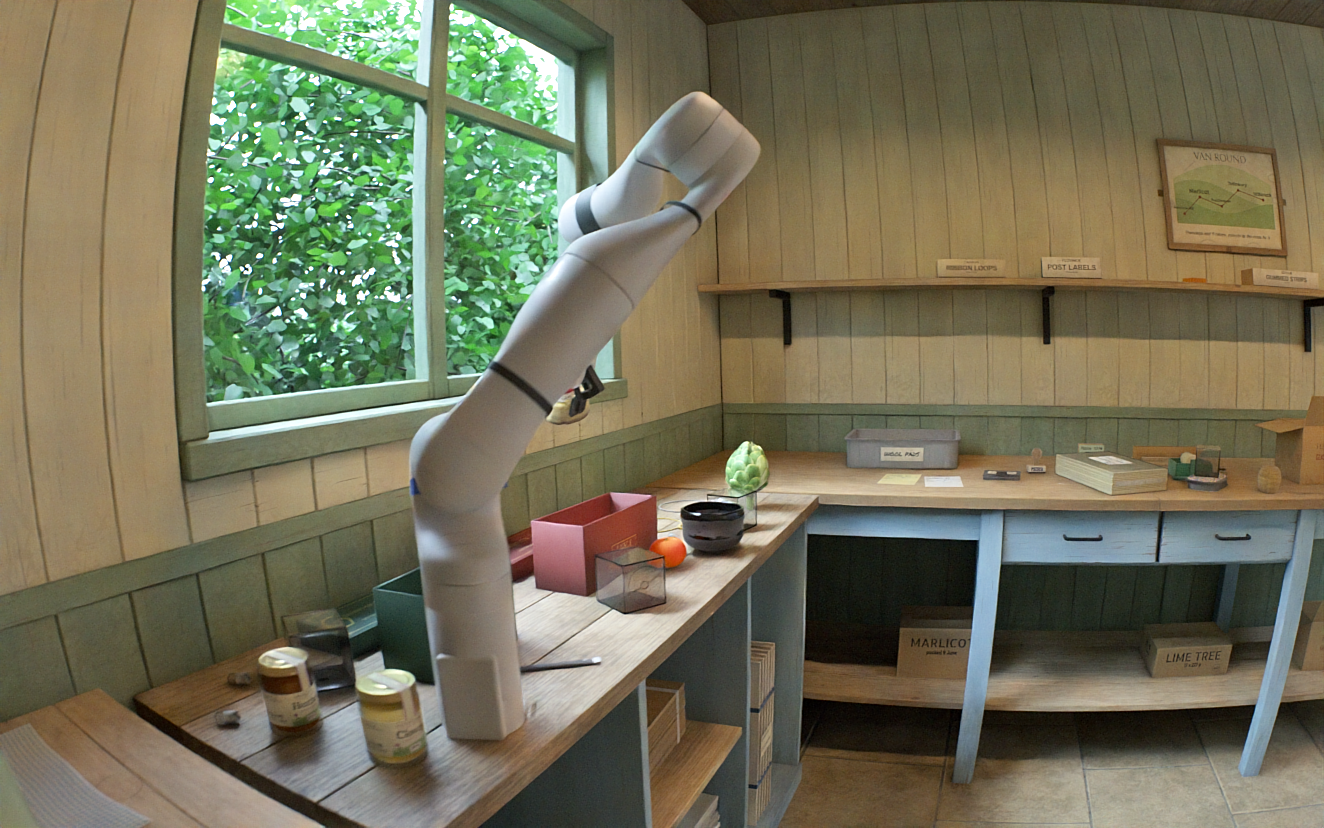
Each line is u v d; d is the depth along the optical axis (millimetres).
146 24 698
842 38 2428
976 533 1827
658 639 1010
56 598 636
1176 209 2031
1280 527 1467
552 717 783
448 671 718
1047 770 1850
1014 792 1775
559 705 813
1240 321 1984
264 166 2089
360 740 705
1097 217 2164
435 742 715
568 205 1043
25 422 615
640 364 2128
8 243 574
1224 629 2016
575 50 1892
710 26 2610
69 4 580
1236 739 1713
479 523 763
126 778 505
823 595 2687
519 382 702
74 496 677
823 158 2517
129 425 756
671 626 1057
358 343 2768
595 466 1892
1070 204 2197
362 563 1153
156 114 746
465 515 763
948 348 2427
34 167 591
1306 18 1616
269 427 997
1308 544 1418
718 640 1496
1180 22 1908
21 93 551
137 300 759
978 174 2314
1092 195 2161
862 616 2636
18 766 464
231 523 910
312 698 712
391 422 1196
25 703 577
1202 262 2023
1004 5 2175
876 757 2094
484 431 693
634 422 2094
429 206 1397
